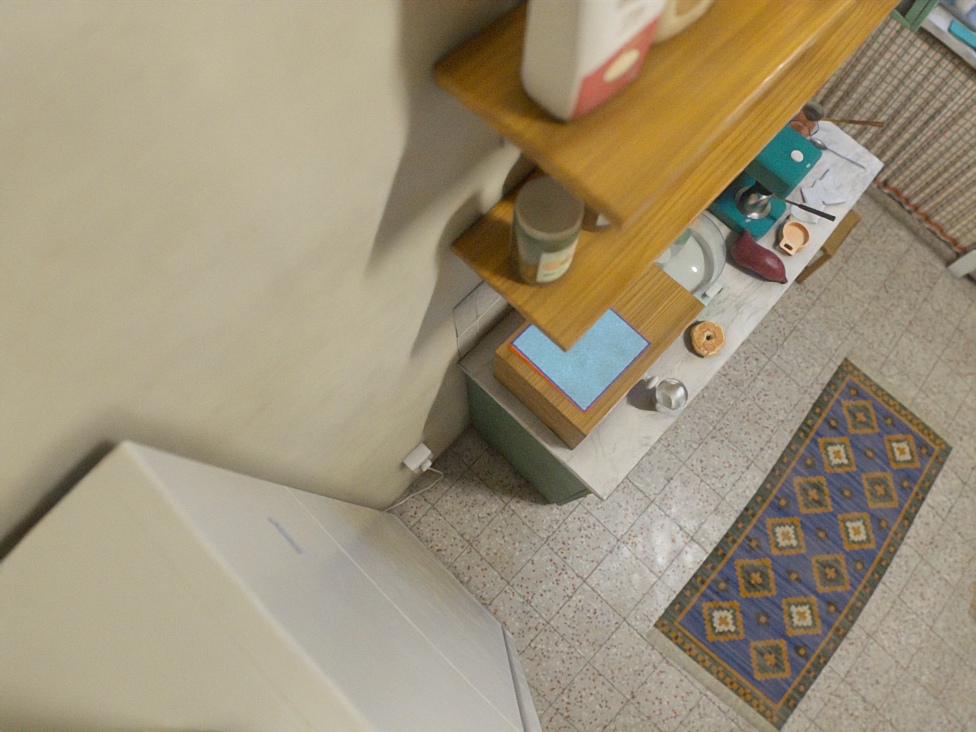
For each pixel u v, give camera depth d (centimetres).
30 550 45.6
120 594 45.0
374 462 143.9
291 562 61.6
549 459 150.4
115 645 43.8
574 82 44.3
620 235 85.2
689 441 220.8
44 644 43.4
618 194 47.9
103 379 46.8
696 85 51.7
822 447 220.9
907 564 208.4
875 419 224.8
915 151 223.6
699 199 87.5
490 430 191.1
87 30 26.6
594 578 205.2
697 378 135.9
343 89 45.4
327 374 83.4
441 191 70.8
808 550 209.2
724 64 52.6
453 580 186.9
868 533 211.3
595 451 130.2
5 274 32.6
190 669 43.6
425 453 170.8
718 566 206.9
